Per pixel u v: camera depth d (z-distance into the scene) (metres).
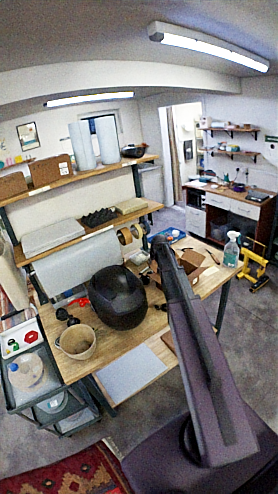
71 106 3.221
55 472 0.896
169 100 3.153
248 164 2.525
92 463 0.970
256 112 2.085
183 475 0.285
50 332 0.998
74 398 1.053
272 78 1.690
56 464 0.951
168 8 0.586
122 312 0.829
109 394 1.259
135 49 1.099
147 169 3.887
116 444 1.092
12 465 0.901
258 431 0.330
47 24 0.584
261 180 2.457
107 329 0.983
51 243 0.926
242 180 2.668
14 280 0.921
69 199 1.111
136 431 1.166
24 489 0.749
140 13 0.625
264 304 1.938
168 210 4.311
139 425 1.204
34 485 0.789
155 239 0.881
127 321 0.863
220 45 0.936
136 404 1.350
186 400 1.318
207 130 2.838
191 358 0.404
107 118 0.879
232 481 0.247
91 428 1.207
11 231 0.978
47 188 0.810
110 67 1.290
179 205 4.463
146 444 0.364
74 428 1.105
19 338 1.120
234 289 2.210
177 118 4.419
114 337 0.938
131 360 1.484
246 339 1.657
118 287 0.872
